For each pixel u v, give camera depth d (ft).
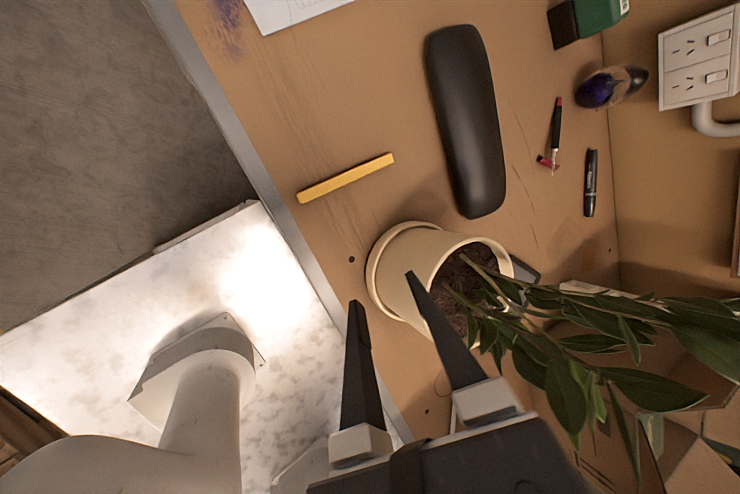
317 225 1.052
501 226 1.474
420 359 1.402
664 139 1.527
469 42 1.051
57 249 2.954
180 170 3.279
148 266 1.246
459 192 1.243
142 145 3.092
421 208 1.238
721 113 1.318
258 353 1.512
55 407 1.197
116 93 2.926
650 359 1.432
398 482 0.268
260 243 1.429
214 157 3.398
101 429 1.283
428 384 1.459
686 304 0.514
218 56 0.831
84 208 2.985
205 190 3.421
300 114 0.956
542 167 1.525
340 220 1.088
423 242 0.958
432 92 1.155
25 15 2.572
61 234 2.946
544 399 1.775
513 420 0.293
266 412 1.612
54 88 2.732
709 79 1.216
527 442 0.243
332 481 0.313
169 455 0.712
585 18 1.228
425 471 0.271
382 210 1.157
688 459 1.706
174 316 1.325
